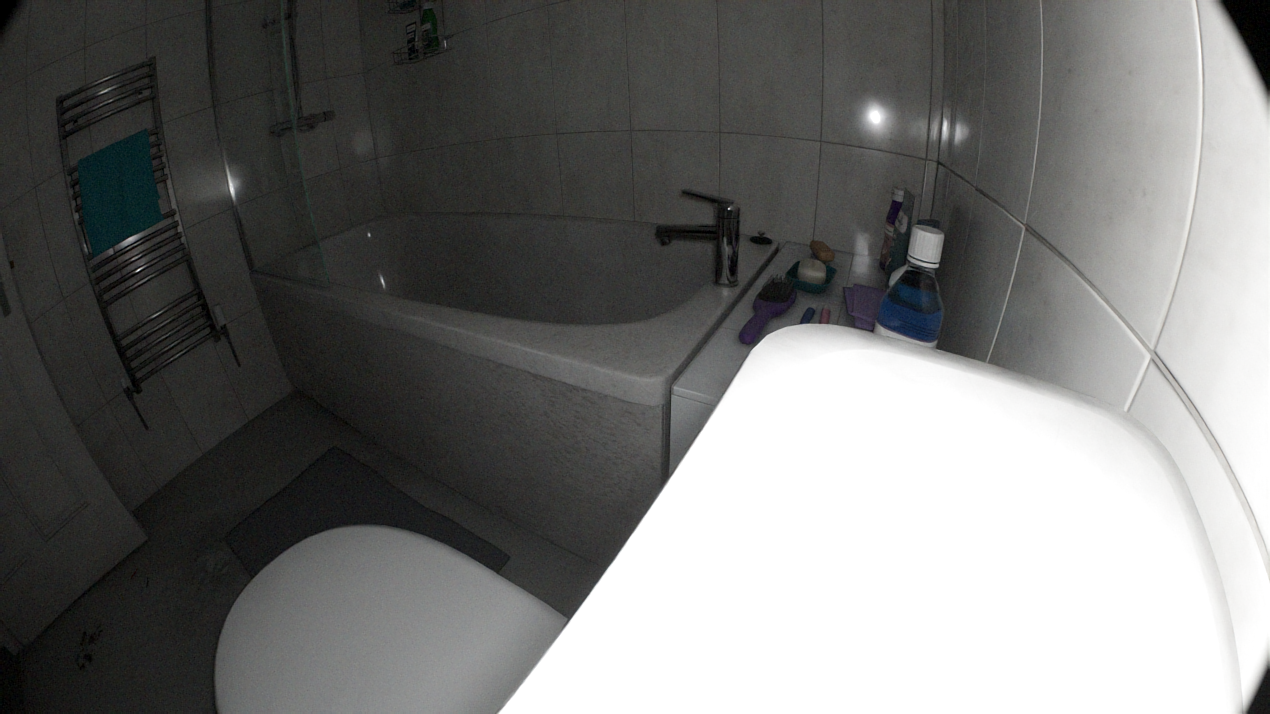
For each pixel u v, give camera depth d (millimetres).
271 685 303
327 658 342
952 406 105
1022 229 288
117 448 935
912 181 833
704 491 90
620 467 702
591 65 1073
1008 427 95
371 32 1353
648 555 79
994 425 96
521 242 1425
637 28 958
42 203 499
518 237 1422
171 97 825
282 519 1051
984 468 84
